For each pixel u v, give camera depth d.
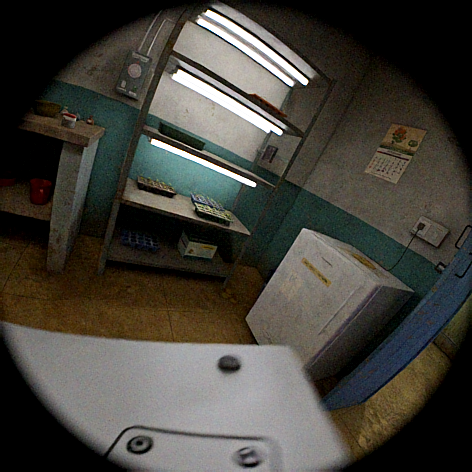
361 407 1.341
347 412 1.261
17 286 1.002
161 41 1.186
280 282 1.386
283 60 1.200
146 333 1.180
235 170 1.347
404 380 1.852
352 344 1.233
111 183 1.550
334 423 1.151
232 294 1.895
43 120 0.838
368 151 1.666
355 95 1.842
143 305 1.345
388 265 1.399
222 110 1.562
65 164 0.953
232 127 1.657
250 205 2.105
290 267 1.342
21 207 0.985
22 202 1.022
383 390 1.595
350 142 1.825
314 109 1.808
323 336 1.062
